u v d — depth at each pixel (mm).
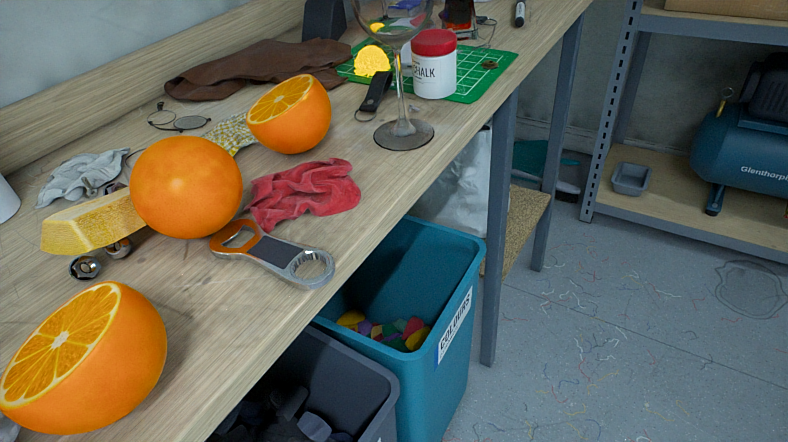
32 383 296
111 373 296
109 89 681
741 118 1366
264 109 558
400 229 1067
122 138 658
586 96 1892
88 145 650
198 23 783
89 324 315
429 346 792
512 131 852
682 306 1413
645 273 1517
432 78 647
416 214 1300
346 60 781
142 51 706
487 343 1246
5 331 416
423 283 1136
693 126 1752
